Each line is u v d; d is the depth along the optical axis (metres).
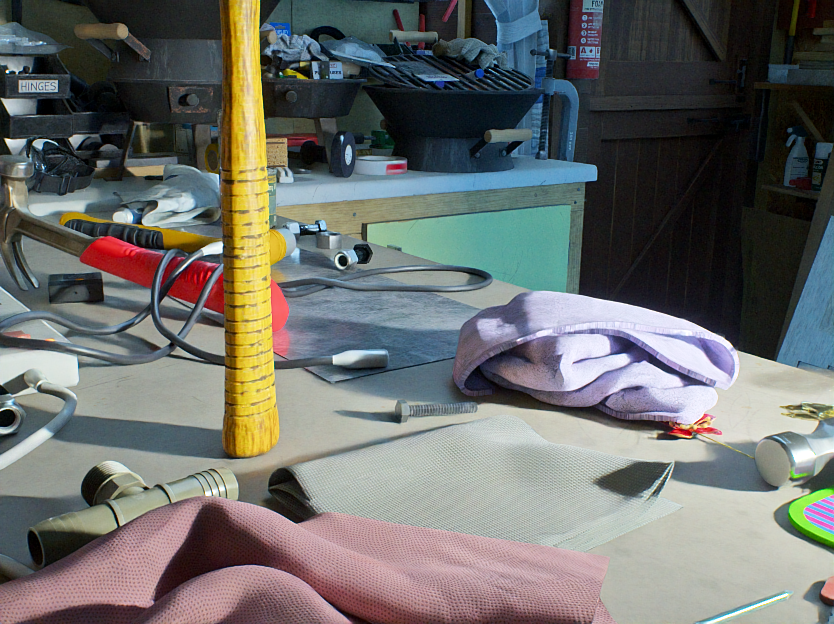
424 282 1.024
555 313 0.696
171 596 0.357
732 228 4.039
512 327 0.687
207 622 0.360
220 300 0.834
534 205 1.973
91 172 1.572
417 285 0.975
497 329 0.691
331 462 0.522
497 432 0.582
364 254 1.093
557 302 0.714
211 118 1.606
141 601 0.401
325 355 0.766
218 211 1.344
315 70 1.851
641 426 0.634
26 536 0.447
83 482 0.491
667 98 3.629
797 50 3.854
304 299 0.939
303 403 0.663
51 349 0.665
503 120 1.842
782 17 3.796
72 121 1.656
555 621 0.380
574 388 0.635
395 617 0.391
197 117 1.593
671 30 3.630
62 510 0.504
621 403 0.638
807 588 0.443
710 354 0.722
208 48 1.560
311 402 0.666
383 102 1.850
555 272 2.022
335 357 0.731
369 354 0.734
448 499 0.513
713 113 3.832
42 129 1.635
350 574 0.401
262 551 0.405
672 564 0.461
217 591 0.363
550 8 3.236
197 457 0.572
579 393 0.647
